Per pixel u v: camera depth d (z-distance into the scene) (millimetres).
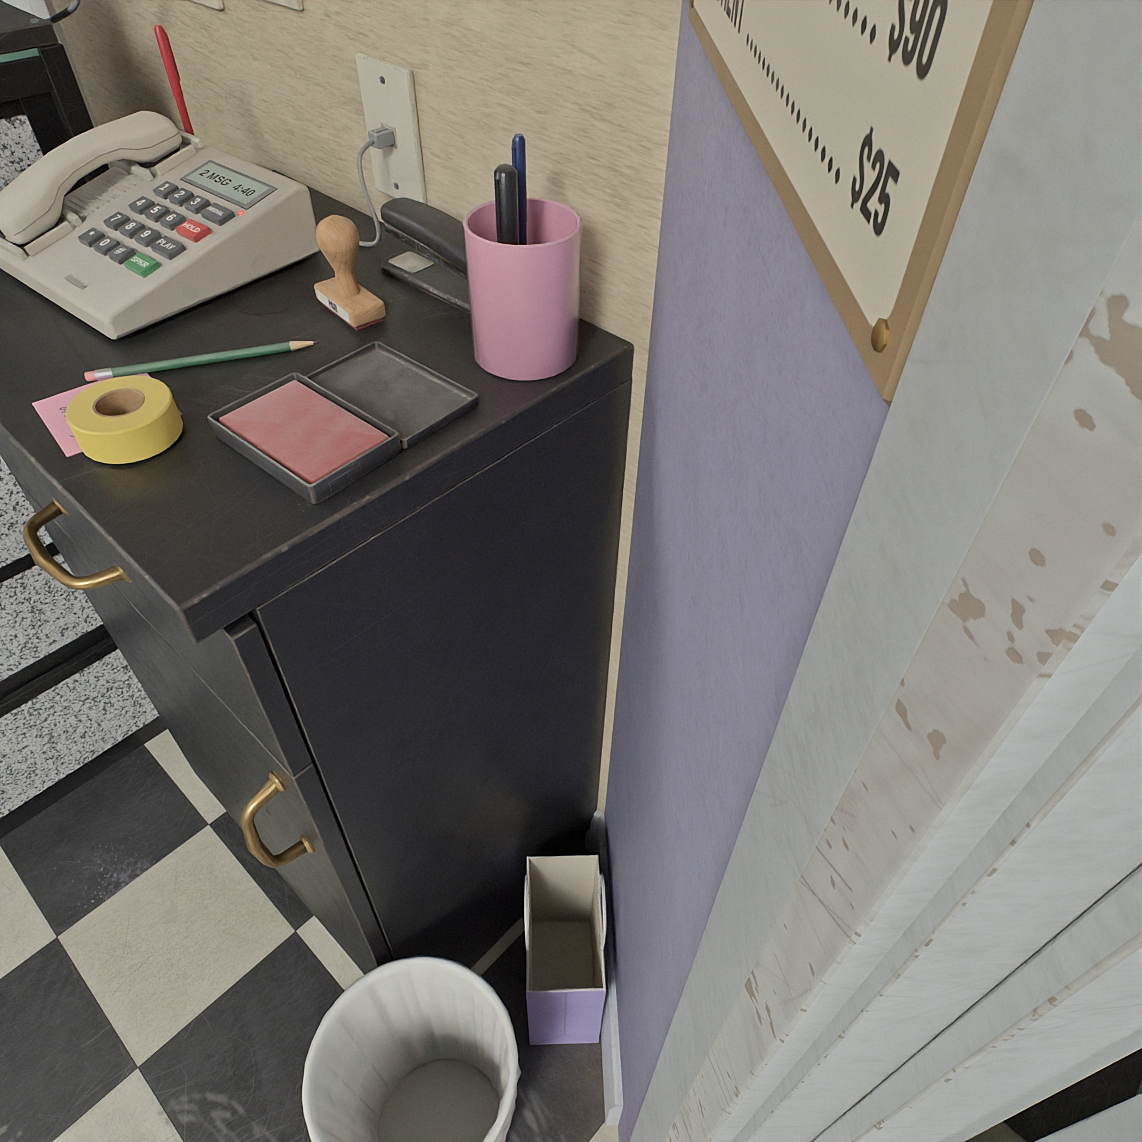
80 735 1234
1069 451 107
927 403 141
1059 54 104
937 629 140
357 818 697
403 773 715
